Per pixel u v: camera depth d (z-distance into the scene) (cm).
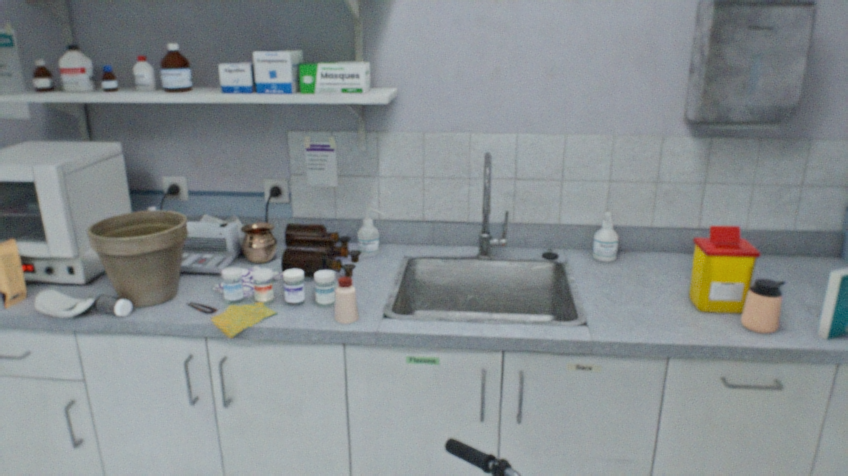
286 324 160.8
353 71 182.8
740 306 164.5
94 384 173.0
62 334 168.7
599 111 198.5
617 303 172.0
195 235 198.8
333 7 195.8
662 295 176.8
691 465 163.6
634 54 192.0
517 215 211.0
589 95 197.2
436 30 195.2
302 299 171.0
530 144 203.0
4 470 186.5
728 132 196.8
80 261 180.9
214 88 202.7
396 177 210.8
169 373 169.4
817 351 148.0
